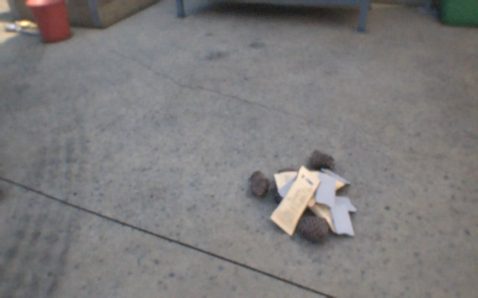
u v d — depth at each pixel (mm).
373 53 2010
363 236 958
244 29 2491
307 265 891
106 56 2173
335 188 1057
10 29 2792
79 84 1855
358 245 934
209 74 1890
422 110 1478
